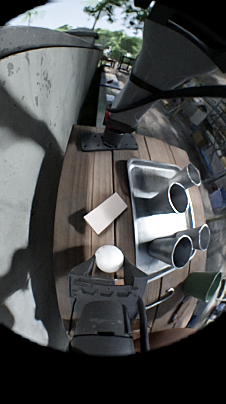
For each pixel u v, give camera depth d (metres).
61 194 0.238
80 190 0.254
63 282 0.148
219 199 1.252
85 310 0.052
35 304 0.109
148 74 0.067
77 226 0.217
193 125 2.680
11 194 0.158
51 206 0.477
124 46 7.582
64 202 0.232
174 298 0.146
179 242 0.183
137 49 9.051
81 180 0.266
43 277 0.249
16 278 0.103
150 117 2.065
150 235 0.241
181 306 0.112
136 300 0.065
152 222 0.258
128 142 0.353
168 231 0.256
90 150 0.303
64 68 0.271
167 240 0.183
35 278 0.188
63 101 0.421
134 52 9.812
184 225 0.276
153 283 0.178
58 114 0.402
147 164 0.330
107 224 0.214
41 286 0.204
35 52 0.086
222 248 1.070
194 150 2.077
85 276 0.094
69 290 0.084
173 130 2.136
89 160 0.297
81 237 0.208
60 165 0.631
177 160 0.407
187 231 0.218
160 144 0.419
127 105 0.129
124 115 0.171
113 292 0.073
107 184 0.278
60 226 0.207
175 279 0.186
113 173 0.304
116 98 0.173
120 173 0.303
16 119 0.140
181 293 0.155
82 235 0.210
